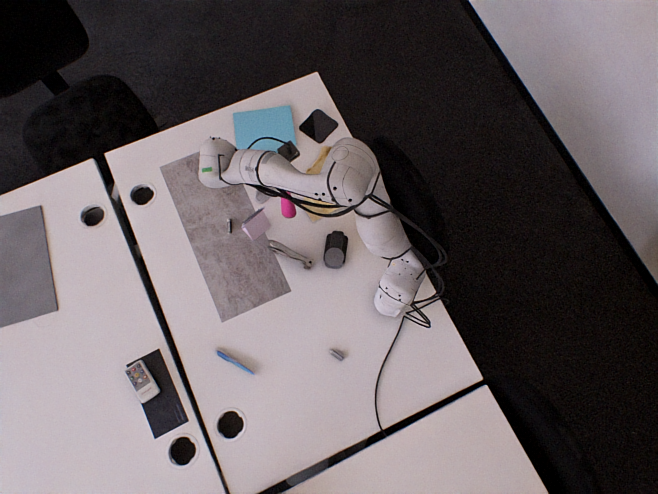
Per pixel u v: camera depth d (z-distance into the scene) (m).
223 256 1.511
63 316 1.445
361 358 1.423
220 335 1.440
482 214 2.339
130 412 1.367
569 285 2.237
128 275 1.484
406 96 2.532
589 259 2.275
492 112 2.507
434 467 1.314
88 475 1.318
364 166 0.835
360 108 2.508
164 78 2.552
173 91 2.529
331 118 1.653
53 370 1.399
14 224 1.526
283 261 1.509
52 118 1.914
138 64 2.577
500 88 2.550
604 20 1.886
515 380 1.339
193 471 1.323
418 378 1.408
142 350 1.417
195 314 1.458
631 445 2.036
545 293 2.225
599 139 2.155
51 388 1.384
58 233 1.522
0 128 2.456
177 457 1.441
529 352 2.146
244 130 1.638
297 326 1.450
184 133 1.640
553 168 2.414
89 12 2.673
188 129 1.645
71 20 1.729
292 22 2.666
